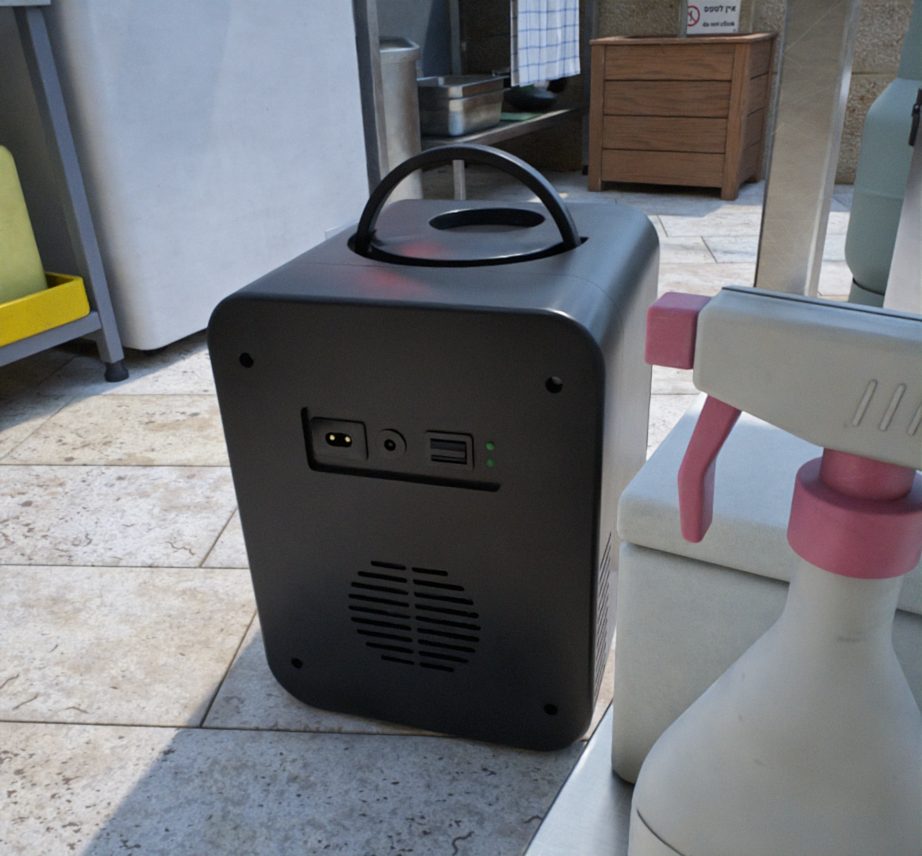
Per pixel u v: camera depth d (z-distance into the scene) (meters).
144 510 1.175
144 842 0.705
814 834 0.252
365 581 0.728
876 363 0.198
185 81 1.543
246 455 0.703
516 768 0.758
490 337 0.594
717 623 0.362
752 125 2.772
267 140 1.746
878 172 1.603
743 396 0.217
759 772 0.256
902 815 0.243
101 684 0.873
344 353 0.632
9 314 1.373
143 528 1.134
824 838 0.251
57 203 1.542
